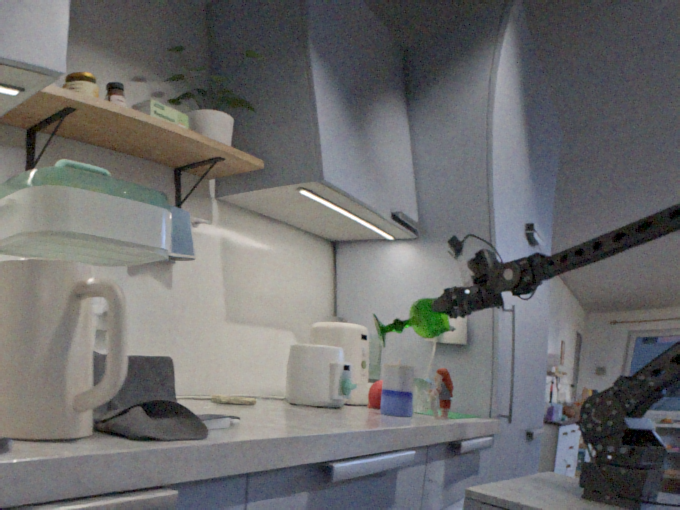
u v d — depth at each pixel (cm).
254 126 125.9
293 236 162.3
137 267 130.1
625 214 305.7
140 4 116.4
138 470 55.7
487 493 77.4
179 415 67.3
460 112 125.7
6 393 58.5
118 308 54.5
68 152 114.7
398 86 134.3
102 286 55.1
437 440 101.4
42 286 56.1
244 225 148.8
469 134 125.1
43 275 56.0
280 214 150.1
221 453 62.2
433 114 132.3
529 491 79.1
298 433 72.5
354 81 118.8
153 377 81.8
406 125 138.8
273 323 161.7
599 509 66.4
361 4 117.3
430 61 129.3
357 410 122.9
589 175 255.1
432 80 130.0
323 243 172.3
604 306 599.8
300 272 166.5
